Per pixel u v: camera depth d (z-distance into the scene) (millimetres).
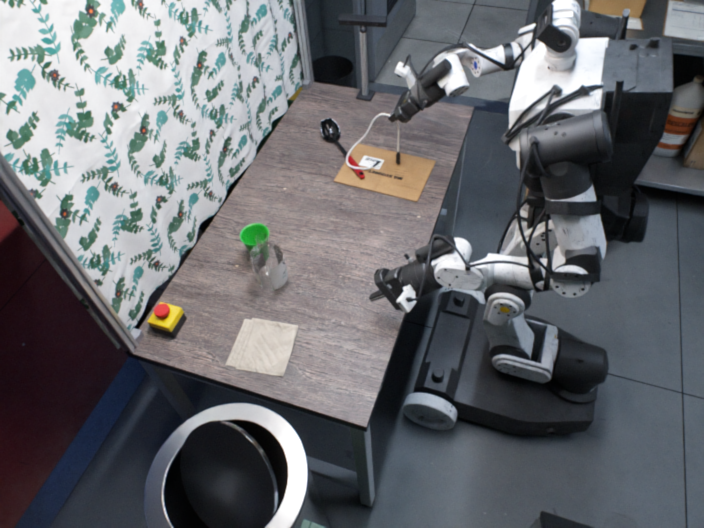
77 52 1106
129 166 1327
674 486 1898
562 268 1096
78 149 1172
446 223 2505
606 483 1915
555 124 992
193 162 1581
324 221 1711
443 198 1750
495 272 1193
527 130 1020
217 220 1736
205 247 1666
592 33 1232
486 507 1885
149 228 1454
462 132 1955
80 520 1922
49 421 2163
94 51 1143
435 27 3948
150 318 1444
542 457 1982
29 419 2173
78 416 2171
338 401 1328
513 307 1631
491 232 2679
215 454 1255
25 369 2318
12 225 2870
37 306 2526
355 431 1360
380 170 1843
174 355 1432
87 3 1089
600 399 2111
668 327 2296
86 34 1114
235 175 1845
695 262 2504
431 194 1764
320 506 1518
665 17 2189
